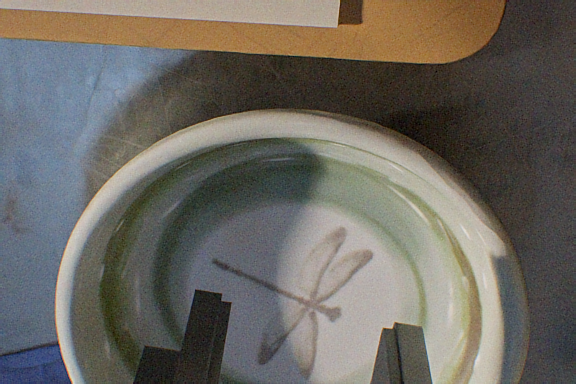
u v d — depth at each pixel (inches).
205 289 10.17
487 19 9.10
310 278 10.07
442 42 9.21
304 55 9.25
